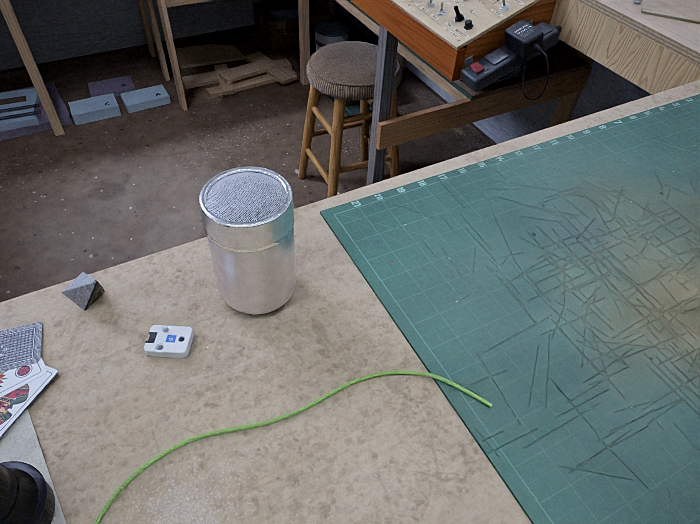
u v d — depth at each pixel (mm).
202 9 2910
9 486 290
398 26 1065
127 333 410
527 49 901
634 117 645
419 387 389
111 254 1868
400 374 395
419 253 476
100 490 331
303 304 436
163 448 351
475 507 333
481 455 356
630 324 432
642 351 415
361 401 379
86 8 2640
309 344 410
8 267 1809
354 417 371
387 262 467
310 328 420
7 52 2604
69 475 337
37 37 2623
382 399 381
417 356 407
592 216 519
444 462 352
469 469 349
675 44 804
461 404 378
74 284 414
